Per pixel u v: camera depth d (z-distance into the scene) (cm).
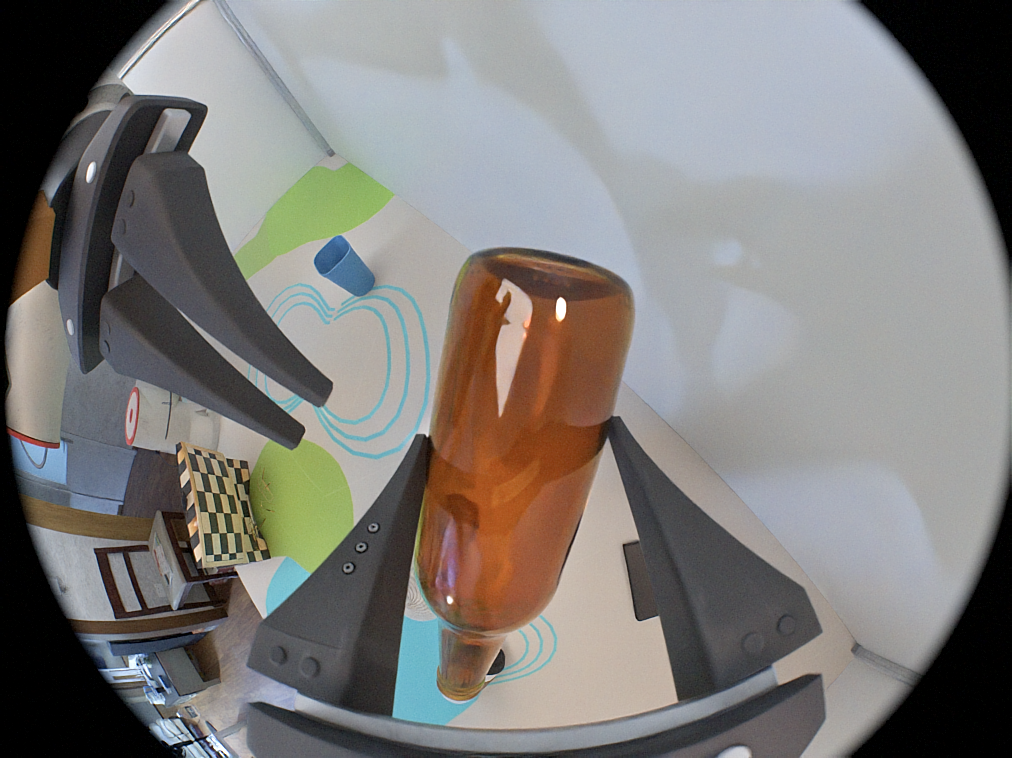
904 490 8.0
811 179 6.4
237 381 7.7
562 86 11.6
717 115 7.6
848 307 8.2
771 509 27.1
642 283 21.0
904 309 5.4
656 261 17.9
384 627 5.4
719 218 11.6
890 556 10.0
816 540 20.9
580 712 28.3
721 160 9.1
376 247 54.4
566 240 24.7
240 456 48.4
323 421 46.6
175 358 6.0
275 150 58.1
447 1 9.2
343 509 42.2
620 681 29.1
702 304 17.2
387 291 50.9
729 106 6.9
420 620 33.3
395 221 55.4
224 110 38.0
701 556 5.3
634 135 11.5
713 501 34.3
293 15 14.9
